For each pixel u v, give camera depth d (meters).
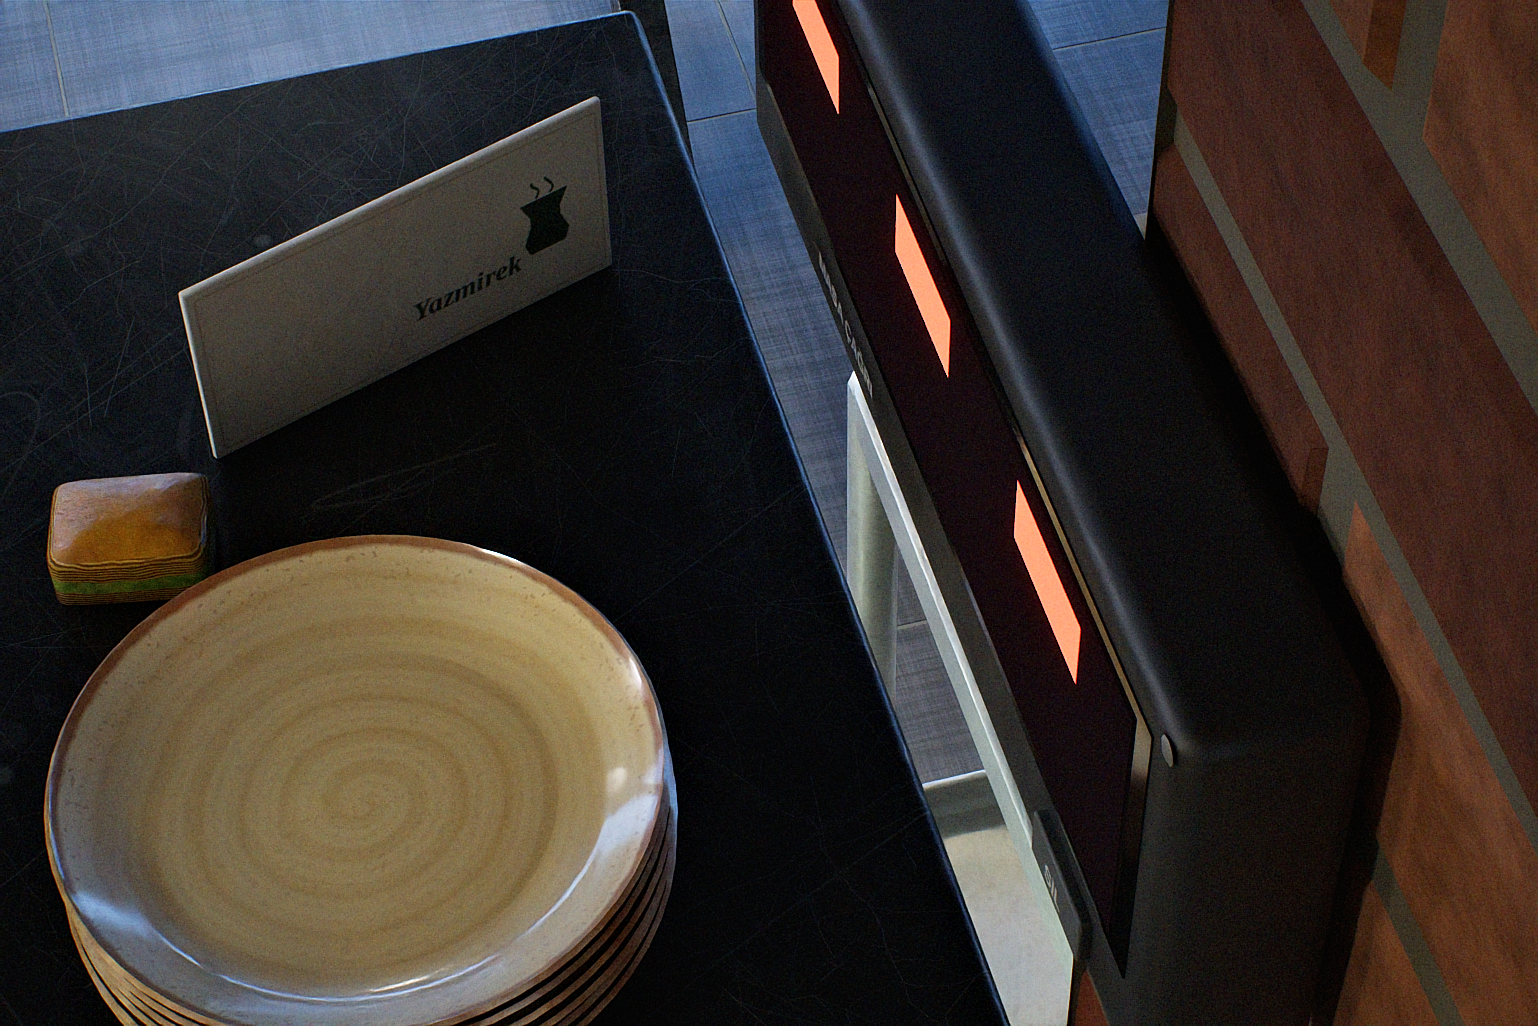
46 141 1.147
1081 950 0.676
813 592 1.011
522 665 0.940
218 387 1.028
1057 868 0.678
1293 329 0.599
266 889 0.894
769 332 2.796
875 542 1.589
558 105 1.154
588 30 1.179
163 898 0.891
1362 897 0.636
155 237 1.116
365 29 3.054
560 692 0.932
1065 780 0.662
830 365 2.770
